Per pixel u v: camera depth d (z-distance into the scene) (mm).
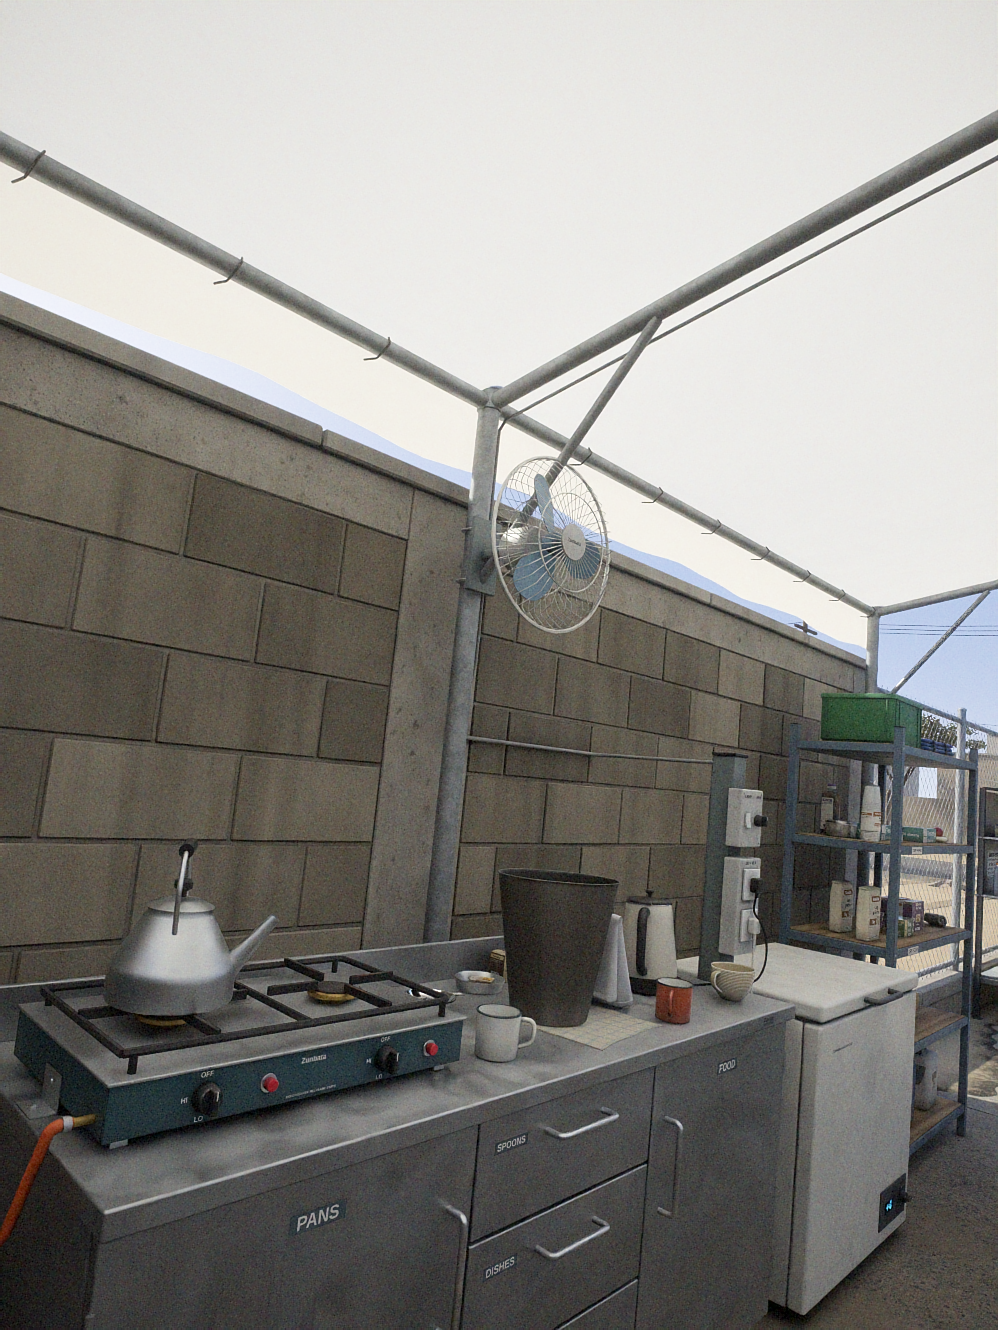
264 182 1565
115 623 1667
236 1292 1007
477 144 1493
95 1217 891
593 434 2556
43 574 1571
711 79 1398
